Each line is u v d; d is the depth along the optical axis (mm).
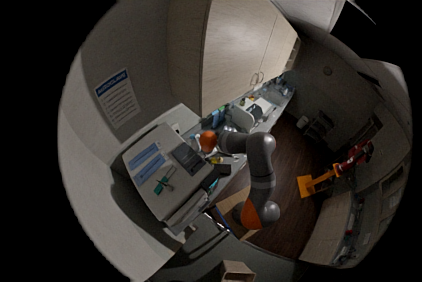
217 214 1425
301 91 2607
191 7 186
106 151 357
